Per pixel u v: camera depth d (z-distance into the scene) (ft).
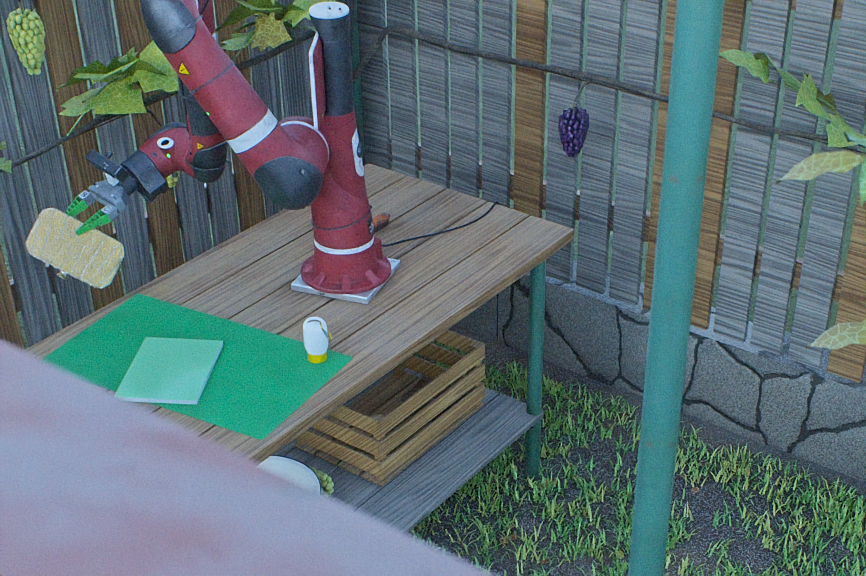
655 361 5.203
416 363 12.164
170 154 9.736
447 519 11.821
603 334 13.264
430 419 11.242
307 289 10.050
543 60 12.133
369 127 13.777
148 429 1.476
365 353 9.398
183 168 9.738
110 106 10.330
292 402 8.900
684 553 11.467
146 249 12.339
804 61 10.668
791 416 12.406
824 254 11.397
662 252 4.934
